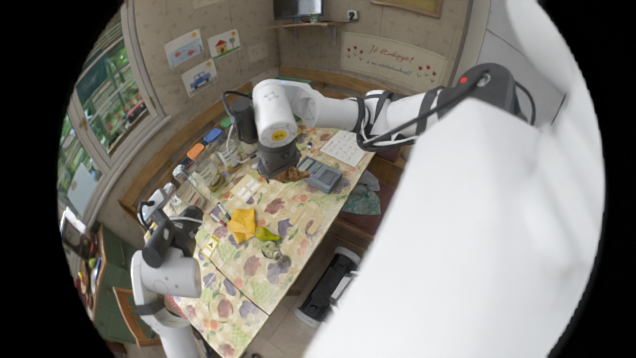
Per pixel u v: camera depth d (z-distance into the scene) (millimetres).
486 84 126
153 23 281
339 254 1132
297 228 668
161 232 162
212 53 878
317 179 750
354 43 1102
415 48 900
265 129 239
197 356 113
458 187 62
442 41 744
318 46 1260
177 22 446
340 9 897
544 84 209
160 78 612
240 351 365
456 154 77
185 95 880
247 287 521
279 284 539
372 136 386
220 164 863
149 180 809
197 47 733
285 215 699
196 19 557
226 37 885
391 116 345
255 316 460
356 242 1384
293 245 627
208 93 1062
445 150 88
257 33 1103
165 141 884
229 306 467
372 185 1102
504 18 168
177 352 87
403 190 98
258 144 326
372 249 82
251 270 560
